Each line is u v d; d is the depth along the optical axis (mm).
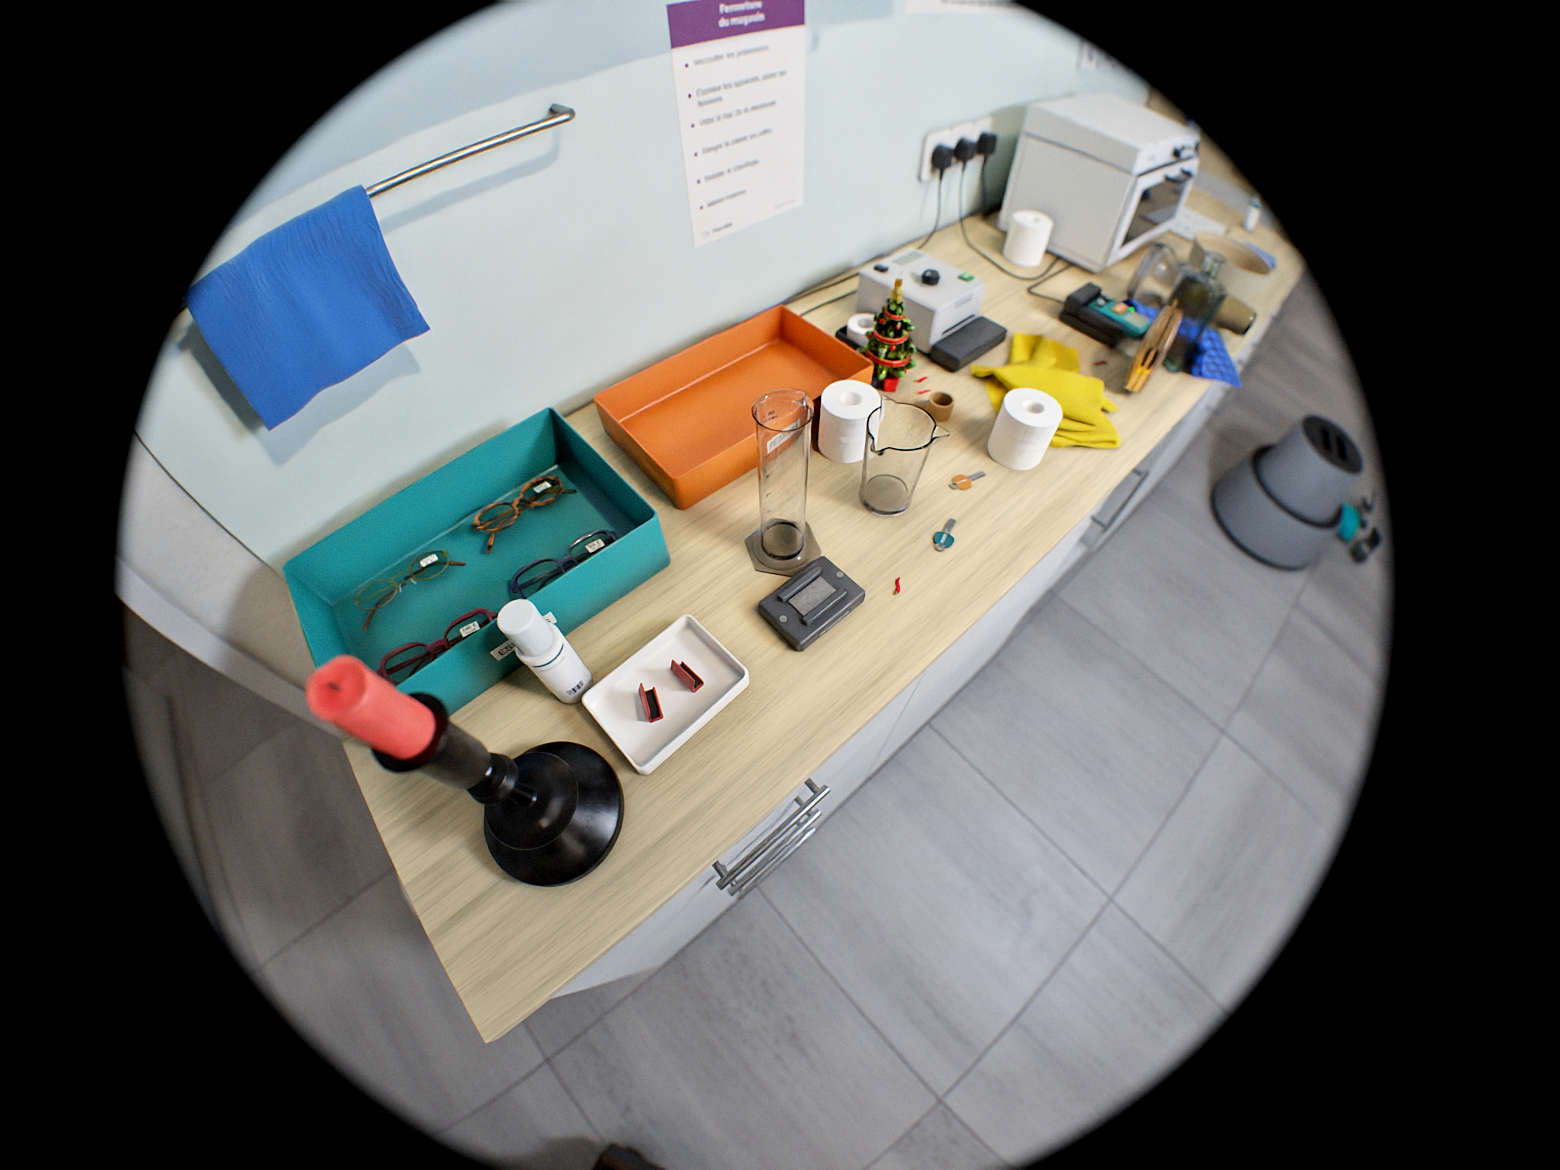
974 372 815
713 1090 1035
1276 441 1963
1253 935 1099
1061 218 944
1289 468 1493
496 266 597
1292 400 2101
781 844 684
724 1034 1094
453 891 468
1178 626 1557
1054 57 914
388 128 433
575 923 453
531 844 430
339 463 618
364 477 651
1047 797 1327
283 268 414
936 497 688
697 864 477
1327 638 1502
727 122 652
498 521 692
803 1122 996
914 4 668
